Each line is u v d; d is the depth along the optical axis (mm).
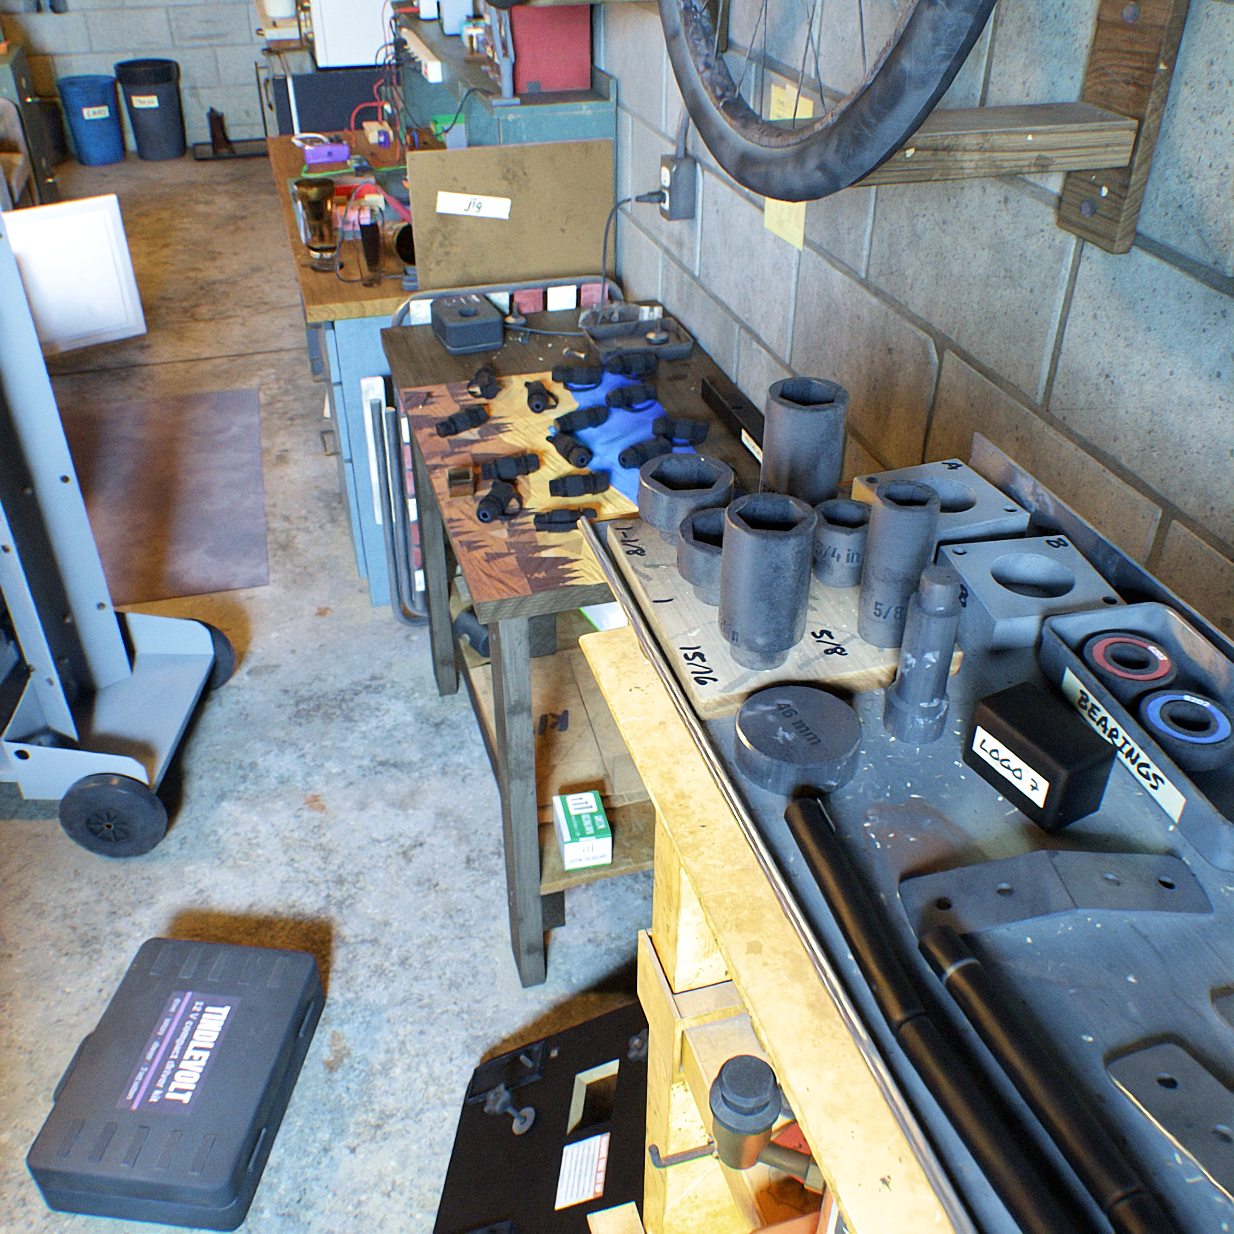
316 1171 1715
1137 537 1116
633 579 524
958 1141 317
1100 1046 341
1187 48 958
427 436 1864
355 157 3372
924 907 380
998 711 418
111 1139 1630
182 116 6482
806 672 466
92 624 2352
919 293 1421
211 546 3113
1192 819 401
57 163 6218
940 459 1436
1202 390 1005
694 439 1849
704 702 454
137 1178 1586
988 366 1307
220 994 1829
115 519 3226
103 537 3149
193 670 2478
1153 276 1039
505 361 2110
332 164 3354
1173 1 939
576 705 2189
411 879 2176
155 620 2476
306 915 2105
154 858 2214
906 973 349
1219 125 940
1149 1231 285
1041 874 382
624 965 2019
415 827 2284
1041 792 405
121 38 6197
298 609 2883
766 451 536
